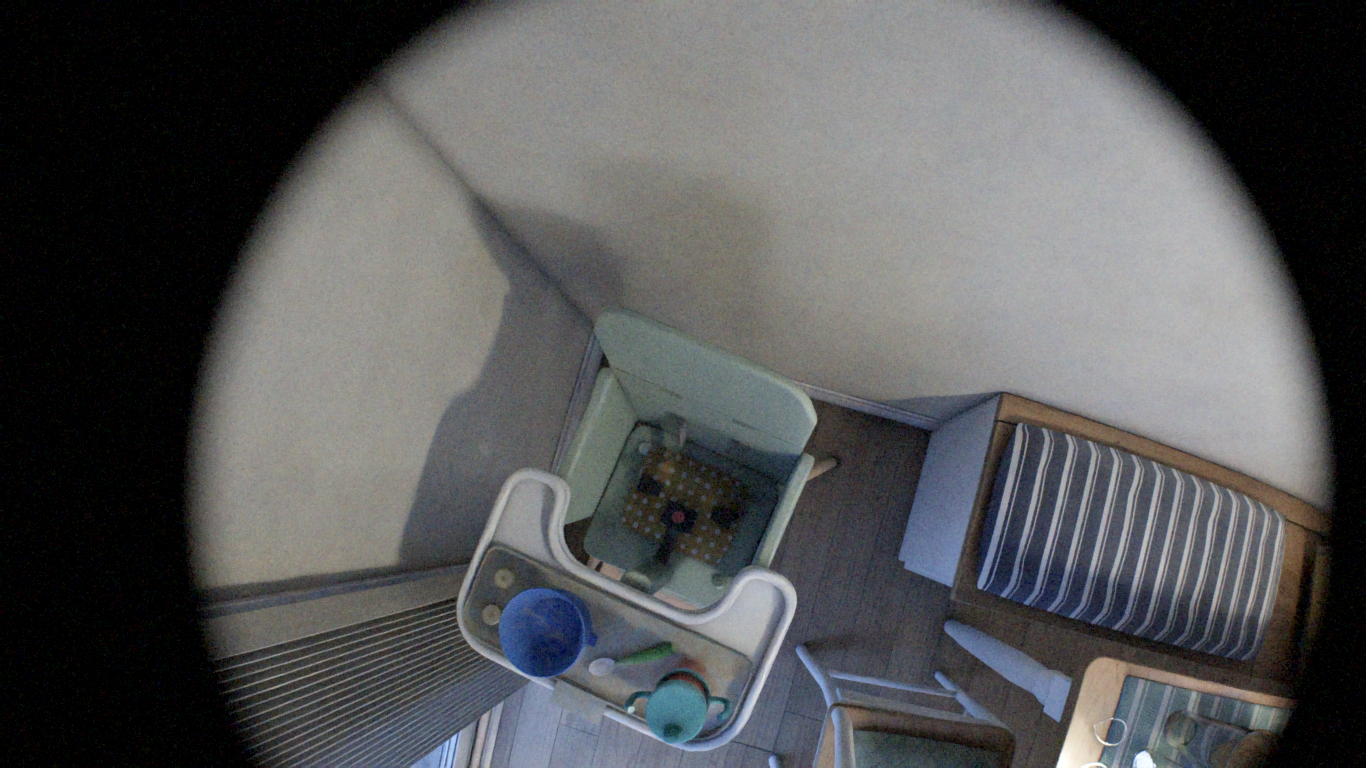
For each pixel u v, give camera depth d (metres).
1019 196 0.471
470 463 0.991
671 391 0.707
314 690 0.544
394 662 0.720
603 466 0.865
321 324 0.563
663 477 0.901
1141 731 0.681
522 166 0.652
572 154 0.601
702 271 0.862
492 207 0.798
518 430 1.147
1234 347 0.576
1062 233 0.502
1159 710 0.682
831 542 1.457
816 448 1.466
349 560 0.719
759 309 0.962
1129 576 0.946
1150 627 0.947
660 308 1.105
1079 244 0.509
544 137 0.575
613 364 0.700
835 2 0.321
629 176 0.626
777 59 0.390
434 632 0.819
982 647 1.157
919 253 0.629
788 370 1.306
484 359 0.940
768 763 1.436
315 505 0.629
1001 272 0.613
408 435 0.788
